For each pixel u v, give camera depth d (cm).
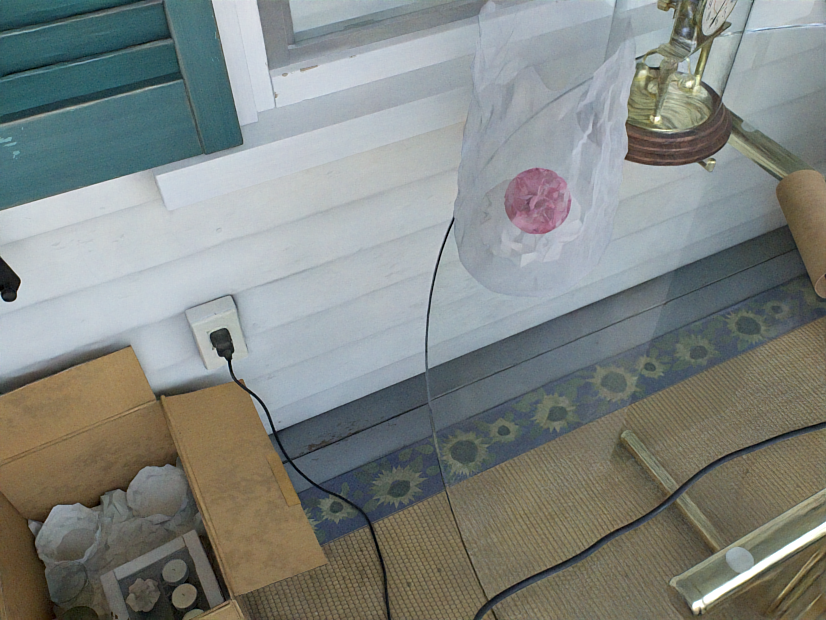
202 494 109.0
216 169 94.4
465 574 128.4
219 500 109.1
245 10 88.7
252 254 115.4
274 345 131.8
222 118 89.8
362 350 144.1
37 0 73.6
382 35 101.1
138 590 113.5
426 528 134.0
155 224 104.0
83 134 83.8
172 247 107.0
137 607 113.2
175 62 84.1
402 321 142.0
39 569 120.1
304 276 124.0
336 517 135.7
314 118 98.4
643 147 82.7
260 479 113.2
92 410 115.3
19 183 84.4
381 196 119.6
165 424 124.5
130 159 88.3
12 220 93.6
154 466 130.2
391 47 100.9
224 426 119.0
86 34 77.6
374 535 132.7
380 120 100.6
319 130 97.3
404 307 140.2
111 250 103.3
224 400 122.8
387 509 136.5
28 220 94.5
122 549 124.3
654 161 82.7
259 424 120.9
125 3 78.4
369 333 140.0
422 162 117.4
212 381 130.3
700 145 82.7
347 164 111.8
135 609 113.6
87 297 107.5
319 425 149.4
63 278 102.6
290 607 125.2
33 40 75.5
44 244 98.8
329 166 110.6
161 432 125.4
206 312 114.8
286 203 111.0
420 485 139.6
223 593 118.1
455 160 119.9
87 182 87.9
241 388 125.0
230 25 87.2
